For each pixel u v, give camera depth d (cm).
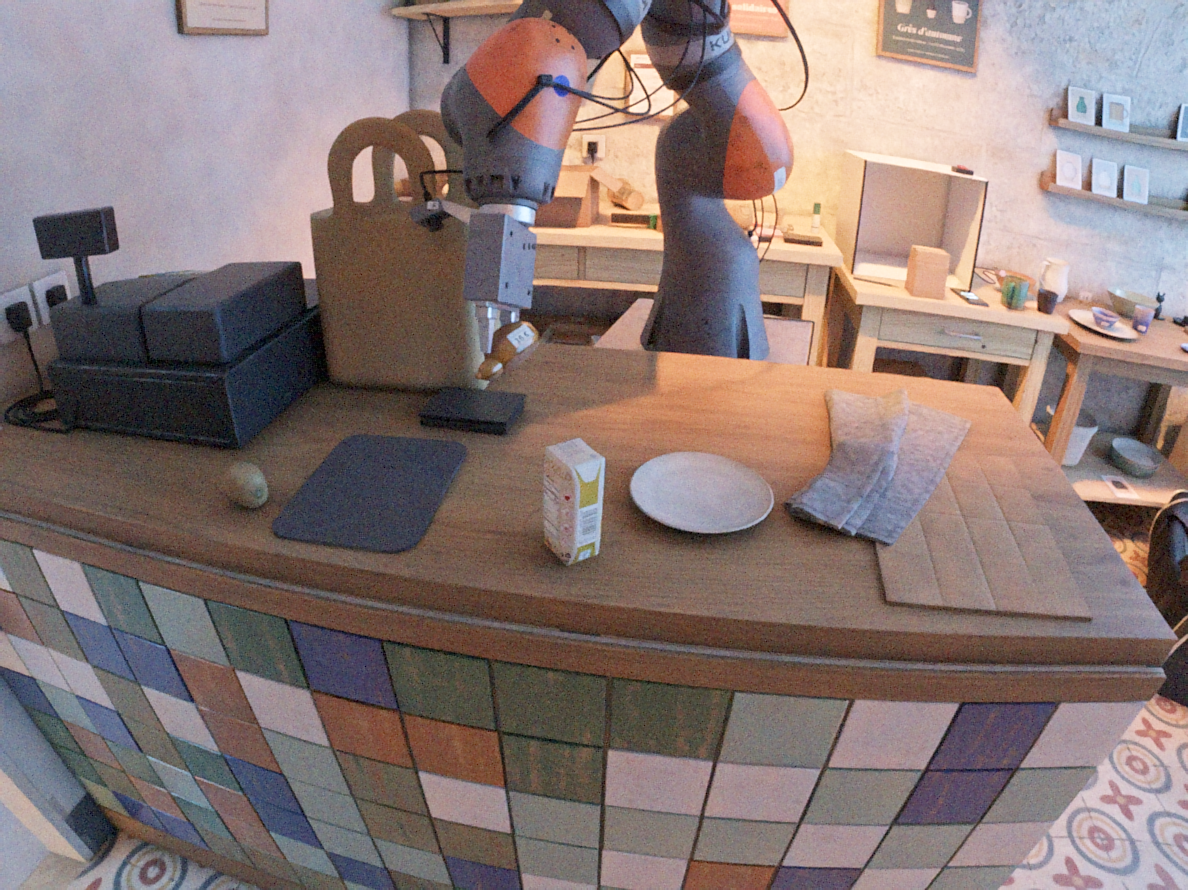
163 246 124.5
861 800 62.1
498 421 79.5
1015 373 236.4
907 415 84.2
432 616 58.7
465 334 84.6
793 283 188.9
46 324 94.9
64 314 73.3
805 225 215.1
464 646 58.8
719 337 115.9
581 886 79.2
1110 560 58.9
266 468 72.5
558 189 187.2
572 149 234.3
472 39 219.0
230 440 75.3
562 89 64.3
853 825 64.7
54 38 86.7
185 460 73.5
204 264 139.7
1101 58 181.5
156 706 78.3
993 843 64.2
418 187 76.1
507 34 61.7
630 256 193.2
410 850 82.3
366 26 189.6
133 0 99.3
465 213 69.7
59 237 69.6
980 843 64.4
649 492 68.3
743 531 64.5
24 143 85.0
